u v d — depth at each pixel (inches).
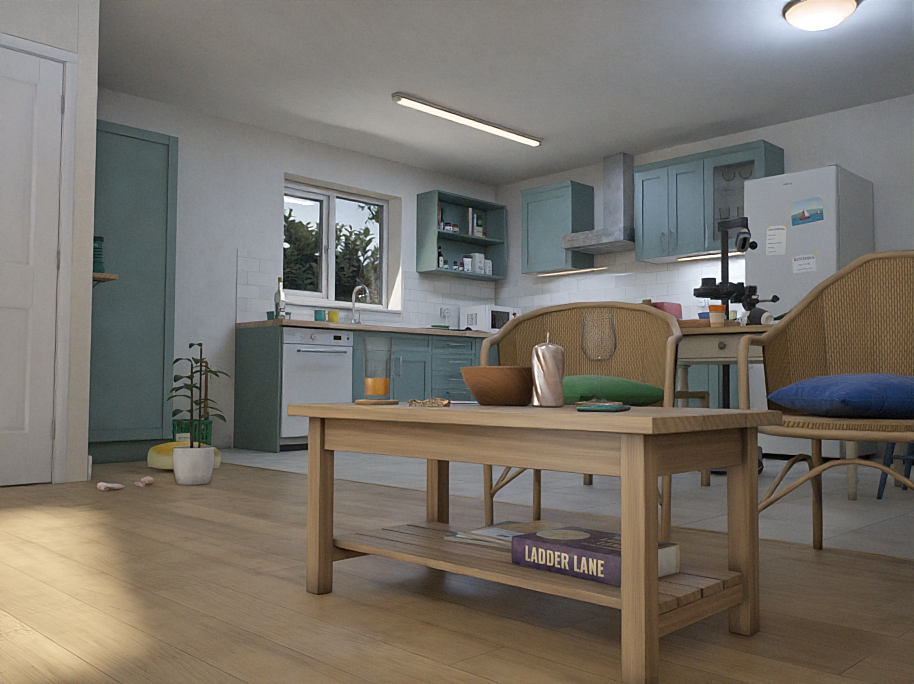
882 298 94.87
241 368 236.21
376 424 70.00
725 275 185.93
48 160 154.26
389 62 196.56
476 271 301.55
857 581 80.36
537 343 114.13
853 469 137.30
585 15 170.85
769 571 84.44
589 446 55.35
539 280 301.86
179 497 135.72
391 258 288.61
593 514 120.33
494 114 234.03
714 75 203.51
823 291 97.12
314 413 72.87
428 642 60.61
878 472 181.96
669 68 199.19
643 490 51.94
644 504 51.90
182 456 151.30
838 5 161.19
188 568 84.14
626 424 51.36
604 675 53.97
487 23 174.94
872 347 94.84
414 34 180.69
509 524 82.07
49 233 154.02
